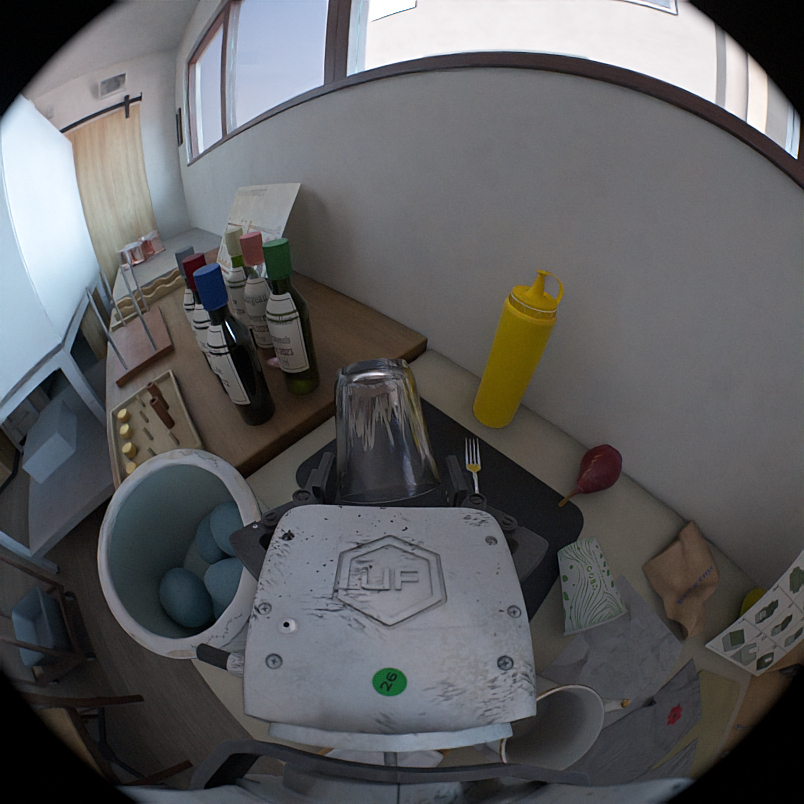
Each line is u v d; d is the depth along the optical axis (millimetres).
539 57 138
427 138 324
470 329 493
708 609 177
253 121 512
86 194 745
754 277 121
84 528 758
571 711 115
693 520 295
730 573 202
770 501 153
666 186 159
